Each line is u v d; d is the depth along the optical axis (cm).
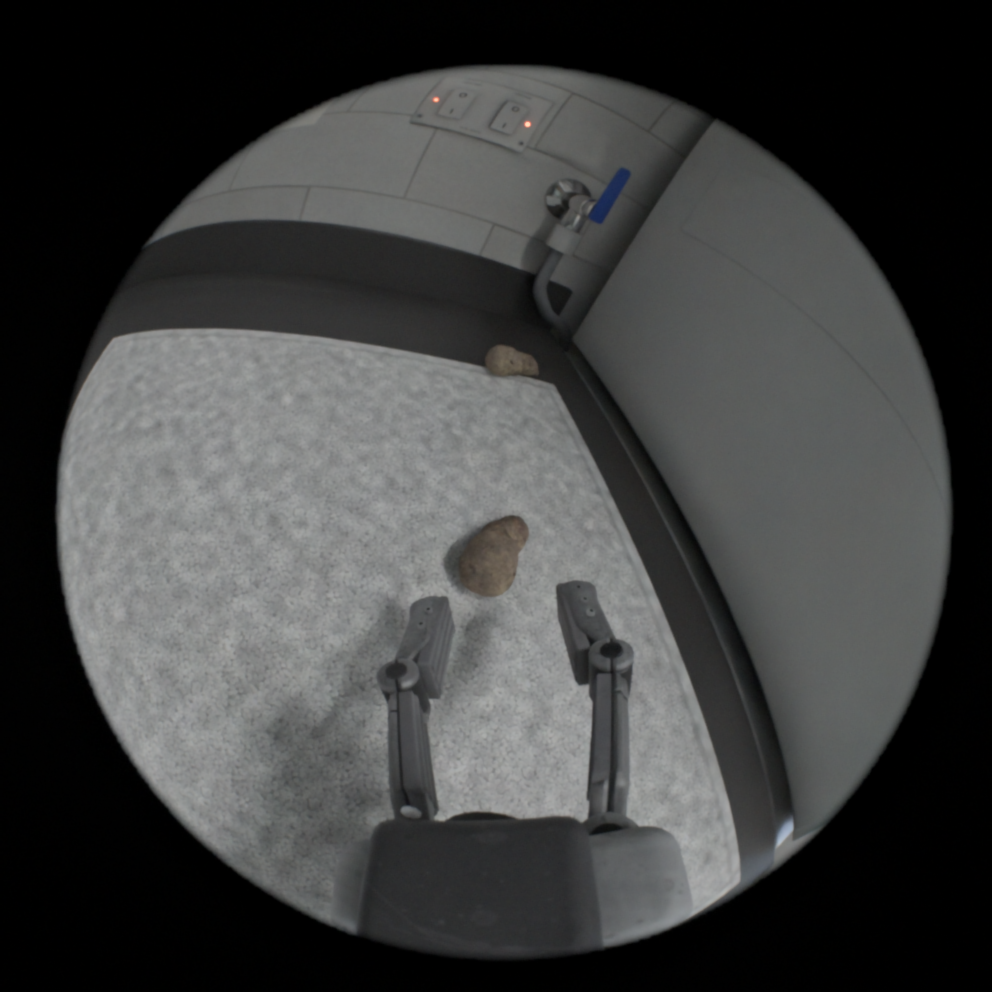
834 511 17.2
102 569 9.4
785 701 18.3
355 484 18.4
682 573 25.6
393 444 21.2
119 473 12.1
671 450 29.5
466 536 19.3
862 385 14.8
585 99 20.2
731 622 25.7
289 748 10.2
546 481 24.7
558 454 27.2
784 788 17.3
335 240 29.1
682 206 26.0
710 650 22.0
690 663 20.7
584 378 40.7
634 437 36.7
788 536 20.1
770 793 16.8
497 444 25.0
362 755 11.2
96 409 12.3
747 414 23.1
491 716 14.1
